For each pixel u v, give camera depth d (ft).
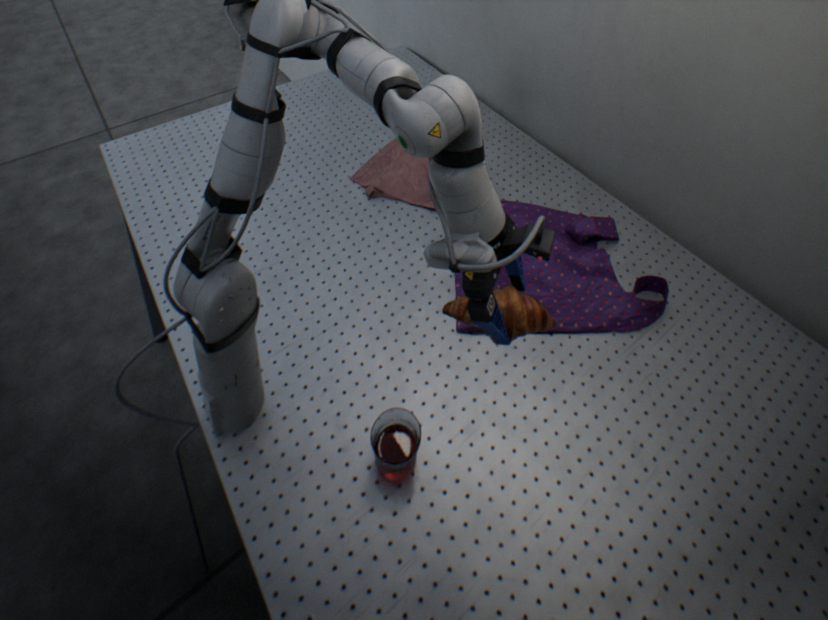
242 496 2.846
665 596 2.581
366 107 5.883
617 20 4.638
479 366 3.494
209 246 2.704
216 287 2.699
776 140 3.846
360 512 2.809
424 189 4.781
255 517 2.772
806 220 3.813
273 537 2.706
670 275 4.166
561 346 3.634
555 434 3.195
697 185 4.410
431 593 2.554
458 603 2.528
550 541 2.740
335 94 6.070
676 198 4.591
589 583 2.609
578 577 2.626
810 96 3.611
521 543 2.729
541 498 2.895
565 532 2.775
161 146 5.190
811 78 3.582
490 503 2.867
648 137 4.667
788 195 3.870
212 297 2.676
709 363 3.590
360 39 2.543
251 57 2.722
